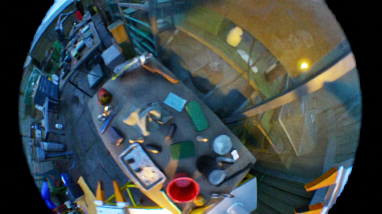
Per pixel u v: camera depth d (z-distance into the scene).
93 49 0.437
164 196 0.307
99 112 0.366
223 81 1.386
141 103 0.408
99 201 0.099
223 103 1.290
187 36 1.563
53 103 0.675
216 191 0.336
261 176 0.810
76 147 0.805
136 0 0.508
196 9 0.284
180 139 0.387
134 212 0.326
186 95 0.441
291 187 0.351
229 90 1.357
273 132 0.402
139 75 0.443
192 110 0.386
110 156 0.920
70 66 0.364
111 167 0.878
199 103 0.438
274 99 0.206
